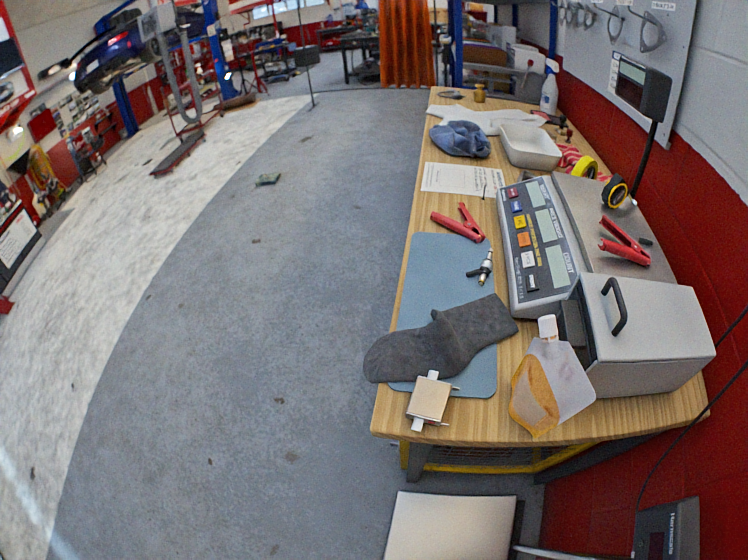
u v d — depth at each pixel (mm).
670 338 266
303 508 992
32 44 1853
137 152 4256
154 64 5811
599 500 547
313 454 1152
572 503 686
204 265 1948
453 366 400
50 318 1742
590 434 325
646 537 215
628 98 369
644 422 310
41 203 3318
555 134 933
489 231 600
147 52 3149
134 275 1969
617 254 384
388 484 1053
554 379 274
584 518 576
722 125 240
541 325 286
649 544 199
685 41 241
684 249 428
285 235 2060
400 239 1942
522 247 498
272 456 1144
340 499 1019
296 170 2651
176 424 1223
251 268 1884
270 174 2591
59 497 762
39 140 3024
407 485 1044
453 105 1089
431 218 623
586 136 921
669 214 481
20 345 1528
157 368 1435
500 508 864
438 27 7480
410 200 2203
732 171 244
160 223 2395
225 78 5035
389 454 1138
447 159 799
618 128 673
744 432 172
